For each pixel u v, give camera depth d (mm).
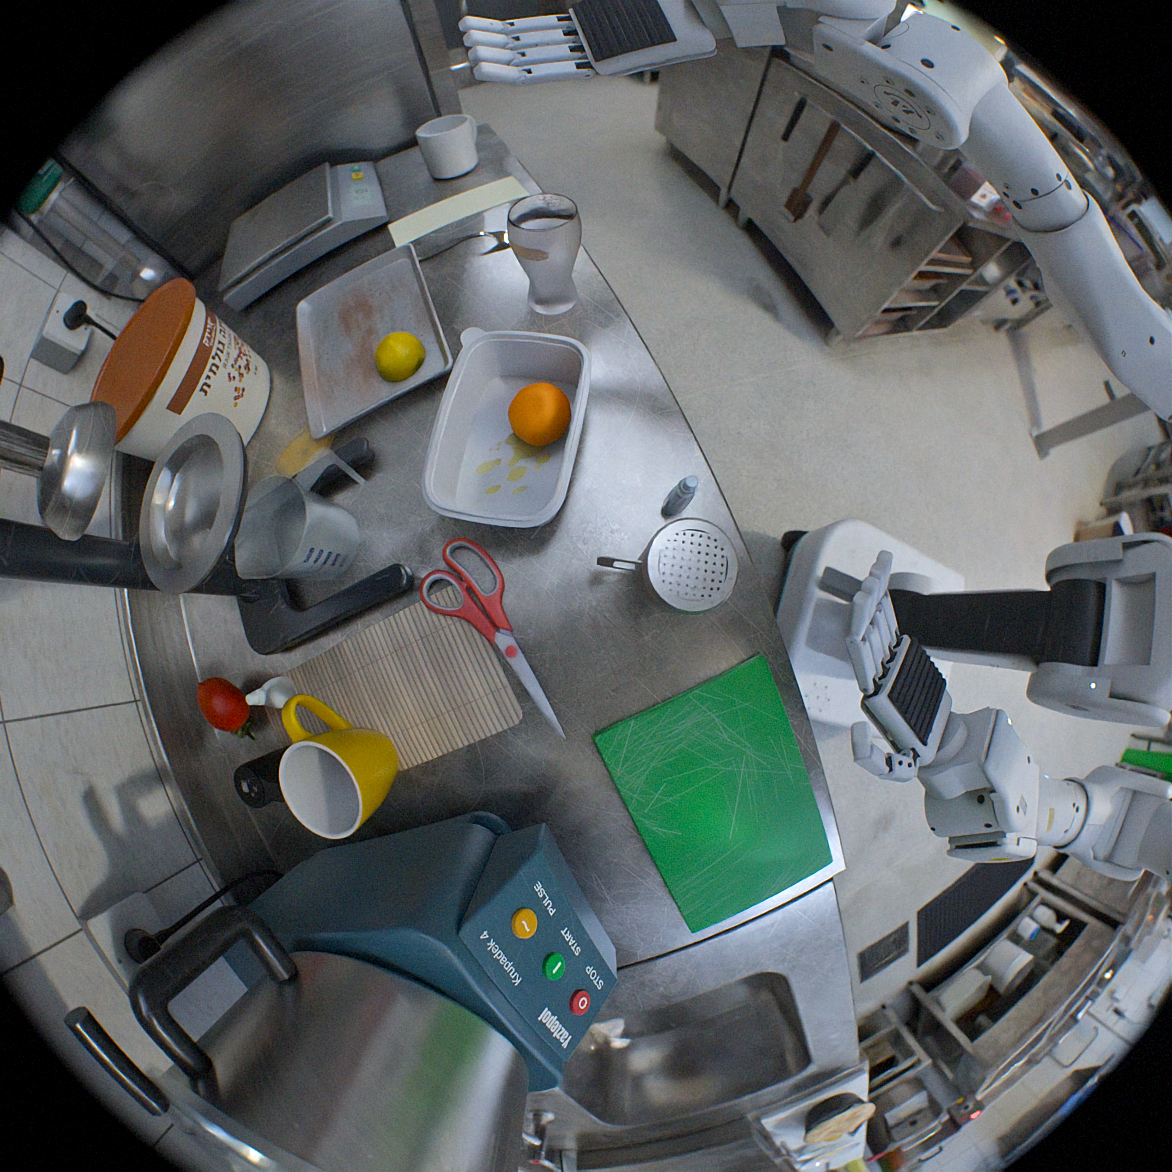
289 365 412
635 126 1393
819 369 1328
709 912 375
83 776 185
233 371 330
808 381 1326
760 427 1319
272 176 345
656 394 407
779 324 1335
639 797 380
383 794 326
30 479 161
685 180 1370
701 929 374
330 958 168
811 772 393
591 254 1348
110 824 195
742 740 382
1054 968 574
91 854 152
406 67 252
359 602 373
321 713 344
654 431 406
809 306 1339
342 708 393
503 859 291
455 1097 105
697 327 1334
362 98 282
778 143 790
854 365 1329
